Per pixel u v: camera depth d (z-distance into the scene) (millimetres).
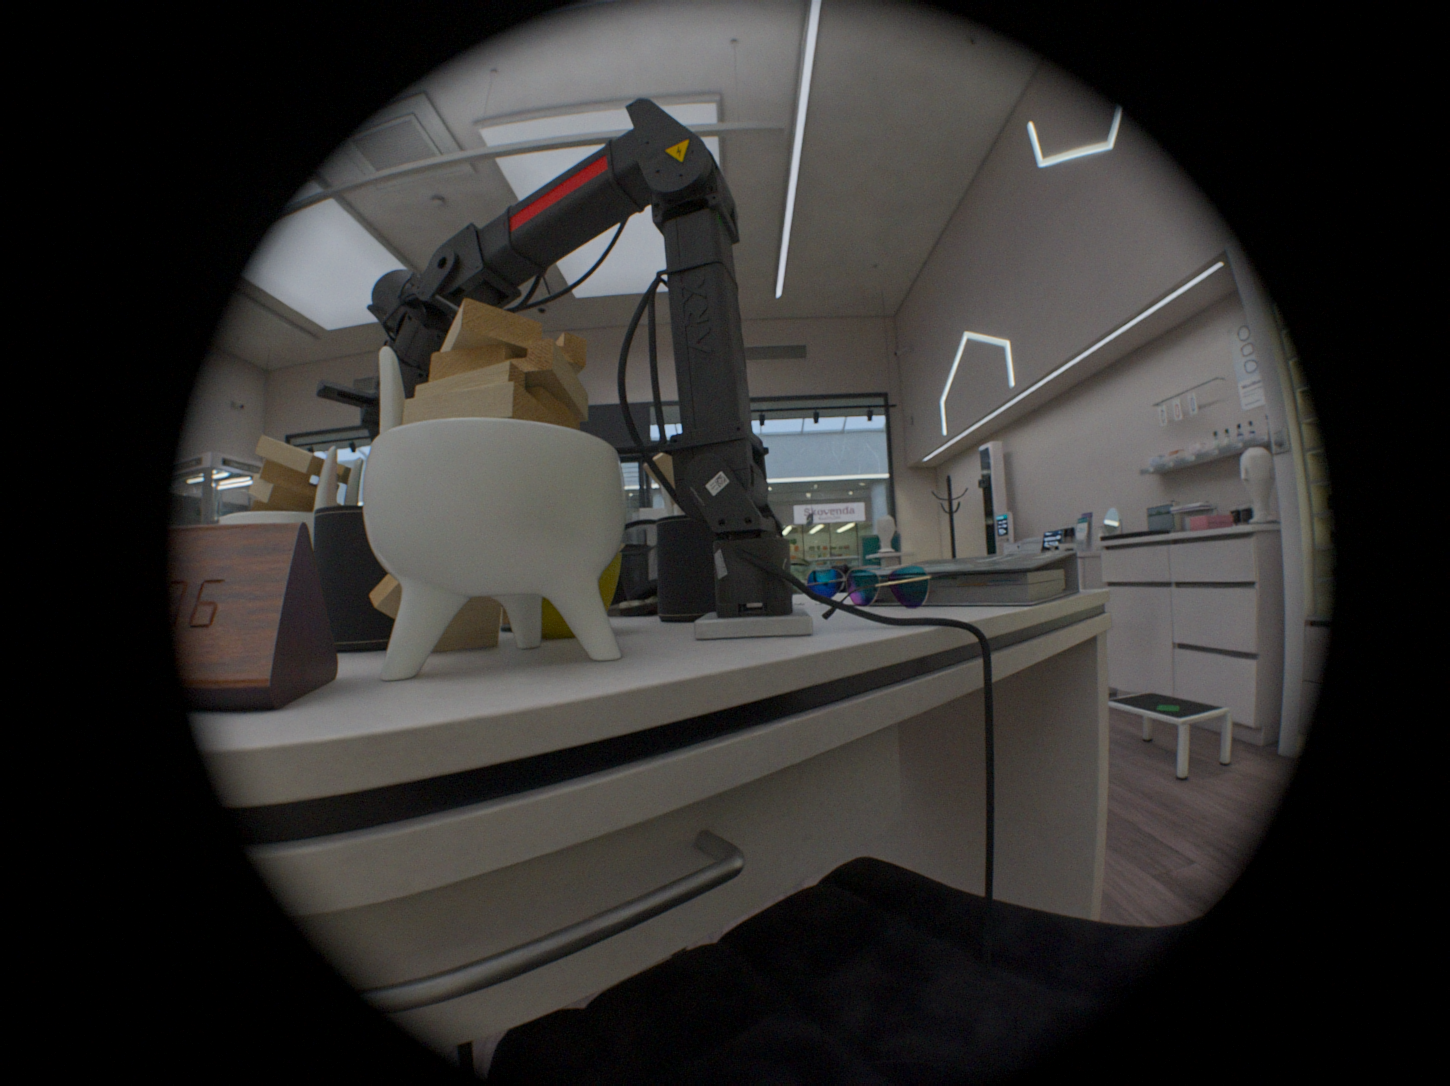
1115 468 3079
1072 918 398
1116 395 3006
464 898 175
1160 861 1136
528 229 436
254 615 173
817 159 3629
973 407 4295
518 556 242
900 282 5432
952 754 837
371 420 506
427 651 246
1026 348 3394
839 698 303
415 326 468
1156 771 1686
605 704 199
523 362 275
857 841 327
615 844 218
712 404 383
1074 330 2846
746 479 369
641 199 444
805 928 443
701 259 385
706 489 367
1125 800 1507
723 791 234
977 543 5159
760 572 370
